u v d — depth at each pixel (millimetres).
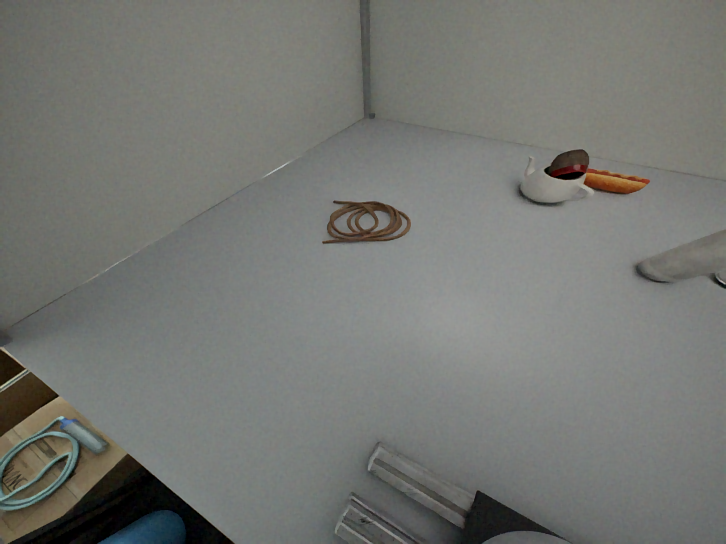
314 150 732
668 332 371
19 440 707
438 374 337
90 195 381
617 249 475
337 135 792
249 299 414
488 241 492
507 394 321
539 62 566
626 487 264
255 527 248
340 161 691
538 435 293
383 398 319
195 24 373
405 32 622
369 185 617
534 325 380
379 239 489
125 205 426
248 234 512
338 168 668
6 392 782
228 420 306
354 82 735
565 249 477
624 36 481
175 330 381
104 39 310
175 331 380
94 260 433
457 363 346
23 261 359
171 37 360
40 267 378
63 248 389
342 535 225
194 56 393
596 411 308
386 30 635
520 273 442
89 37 300
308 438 293
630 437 291
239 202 579
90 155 357
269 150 614
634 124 592
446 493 242
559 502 257
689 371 336
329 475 272
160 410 313
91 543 696
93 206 391
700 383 326
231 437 295
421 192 596
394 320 387
